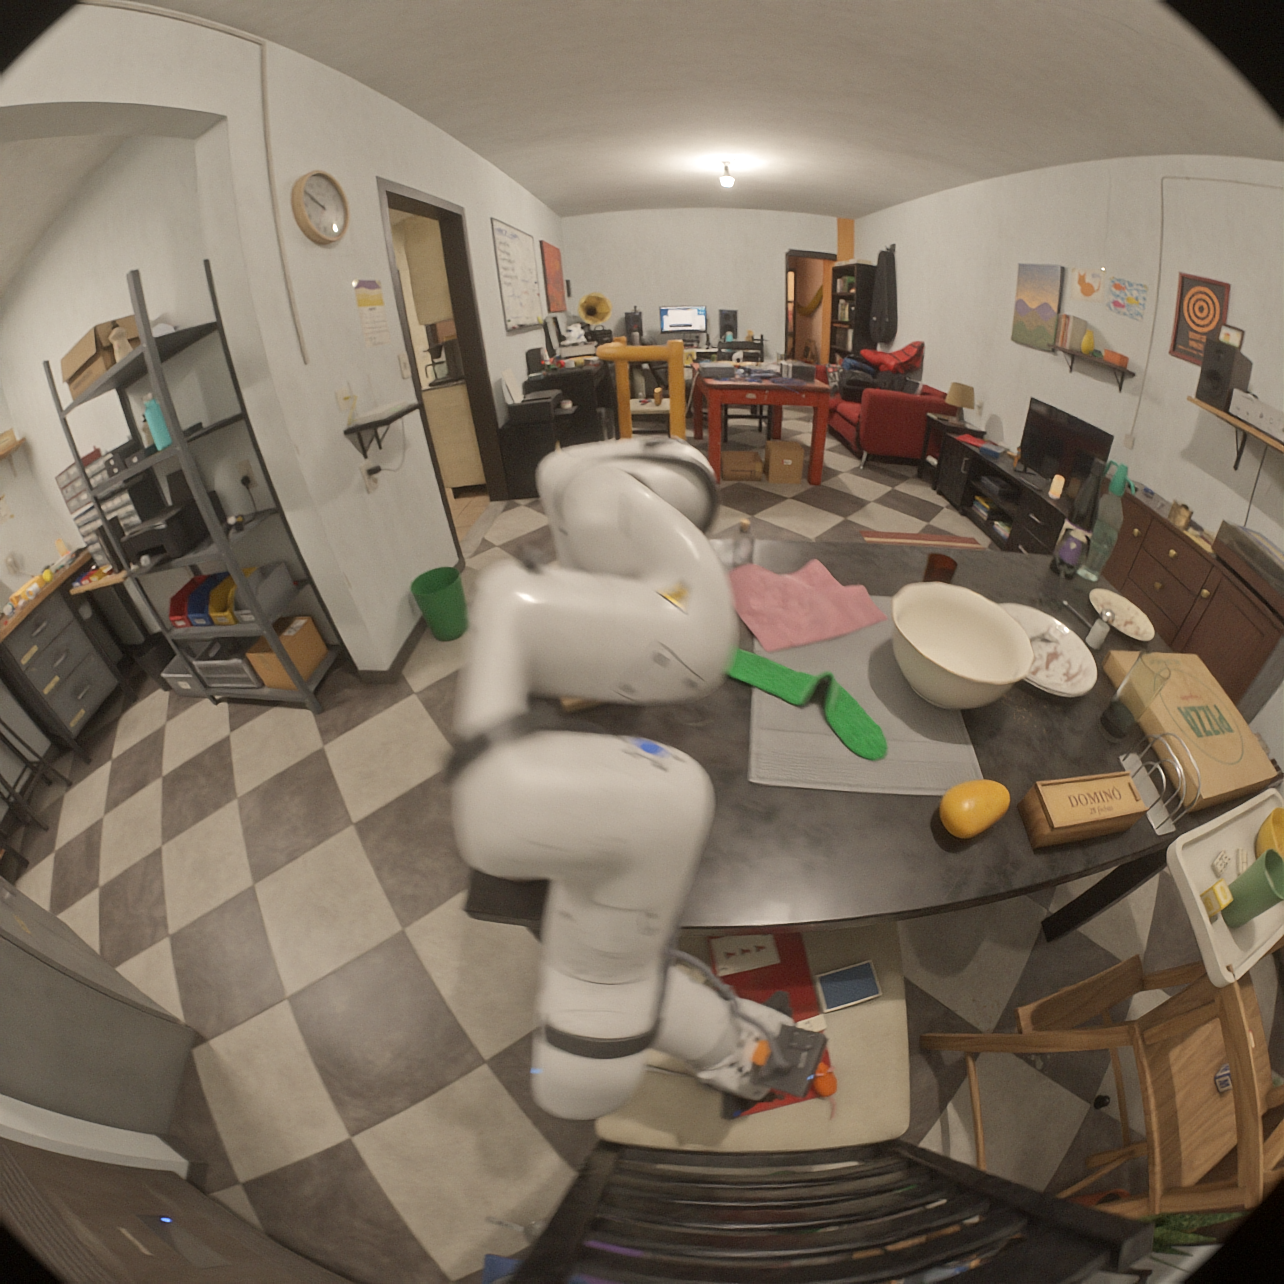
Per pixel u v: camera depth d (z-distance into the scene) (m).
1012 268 1.852
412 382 1.852
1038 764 0.493
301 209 0.873
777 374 2.955
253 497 1.464
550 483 0.508
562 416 3.194
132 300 0.641
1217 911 0.199
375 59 0.692
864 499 2.963
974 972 0.823
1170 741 0.414
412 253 2.229
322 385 1.271
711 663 0.304
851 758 0.550
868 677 0.653
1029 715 0.559
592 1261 0.151
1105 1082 0.441
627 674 0.290
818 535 2.568
